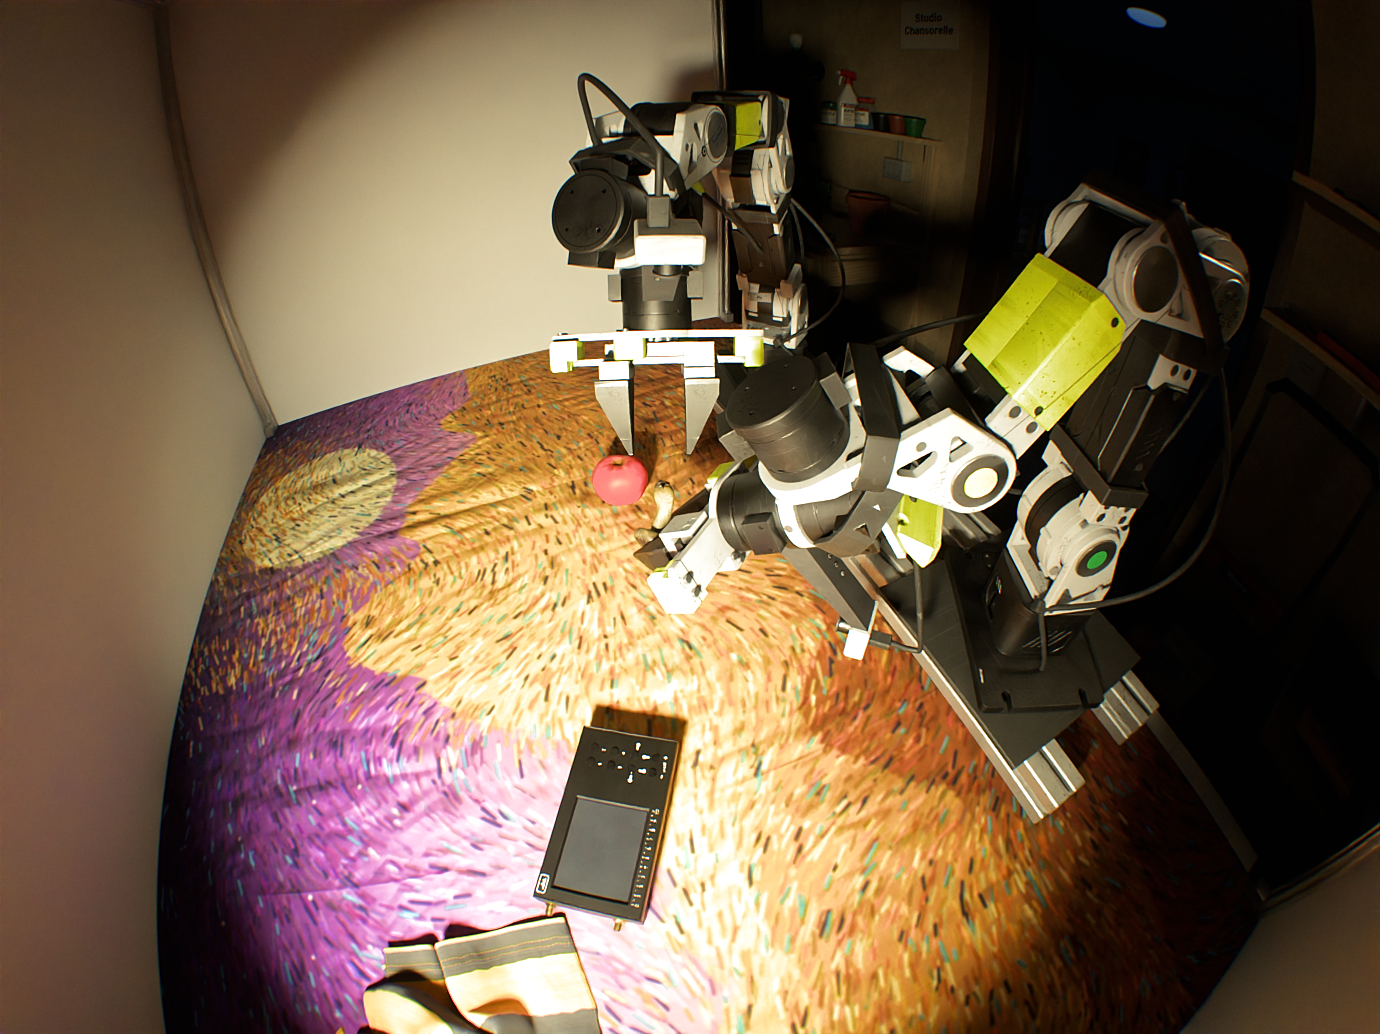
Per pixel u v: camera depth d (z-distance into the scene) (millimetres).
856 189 2018
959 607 438
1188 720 900
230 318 705
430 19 561
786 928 297
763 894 319
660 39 698
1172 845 264
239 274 685
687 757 408
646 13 661
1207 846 247
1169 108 3080
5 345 214
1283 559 715
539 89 700
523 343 979
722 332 393
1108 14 2036
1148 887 246
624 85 738
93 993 112
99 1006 108
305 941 269
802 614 511
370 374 898
